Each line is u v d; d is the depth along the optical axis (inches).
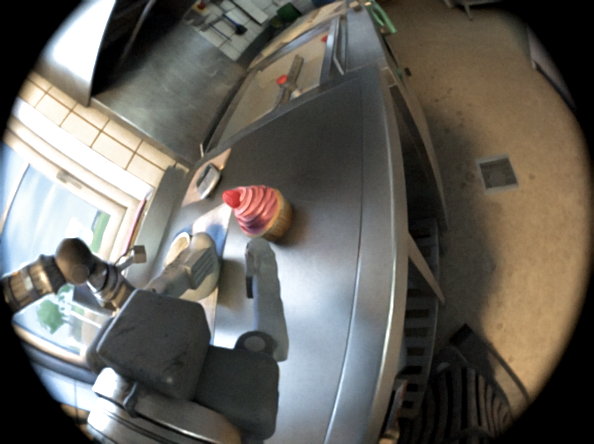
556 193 19.70
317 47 30.32
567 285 13.85
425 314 31.18
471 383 14.00
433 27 57.71
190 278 5.71
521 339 17.31
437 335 28.08
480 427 5.81
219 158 21.23
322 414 5.65
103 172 23.19
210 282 11.65
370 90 10.48
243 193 9.78
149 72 22.40
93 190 25.08
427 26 60.34
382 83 10.60
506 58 32.16
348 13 22.22
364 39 15.23
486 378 14.47
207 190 18.09
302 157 12.60
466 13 47.35
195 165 27.37
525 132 26.92
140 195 28.04
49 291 5.96
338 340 6.85
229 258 12.94
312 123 13.57
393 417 15.10
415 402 16.84
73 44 8.42
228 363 2.80
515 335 18.48
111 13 7.49
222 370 2.66
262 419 2.10
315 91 15.60
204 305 12.60
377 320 5.85
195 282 5.79
